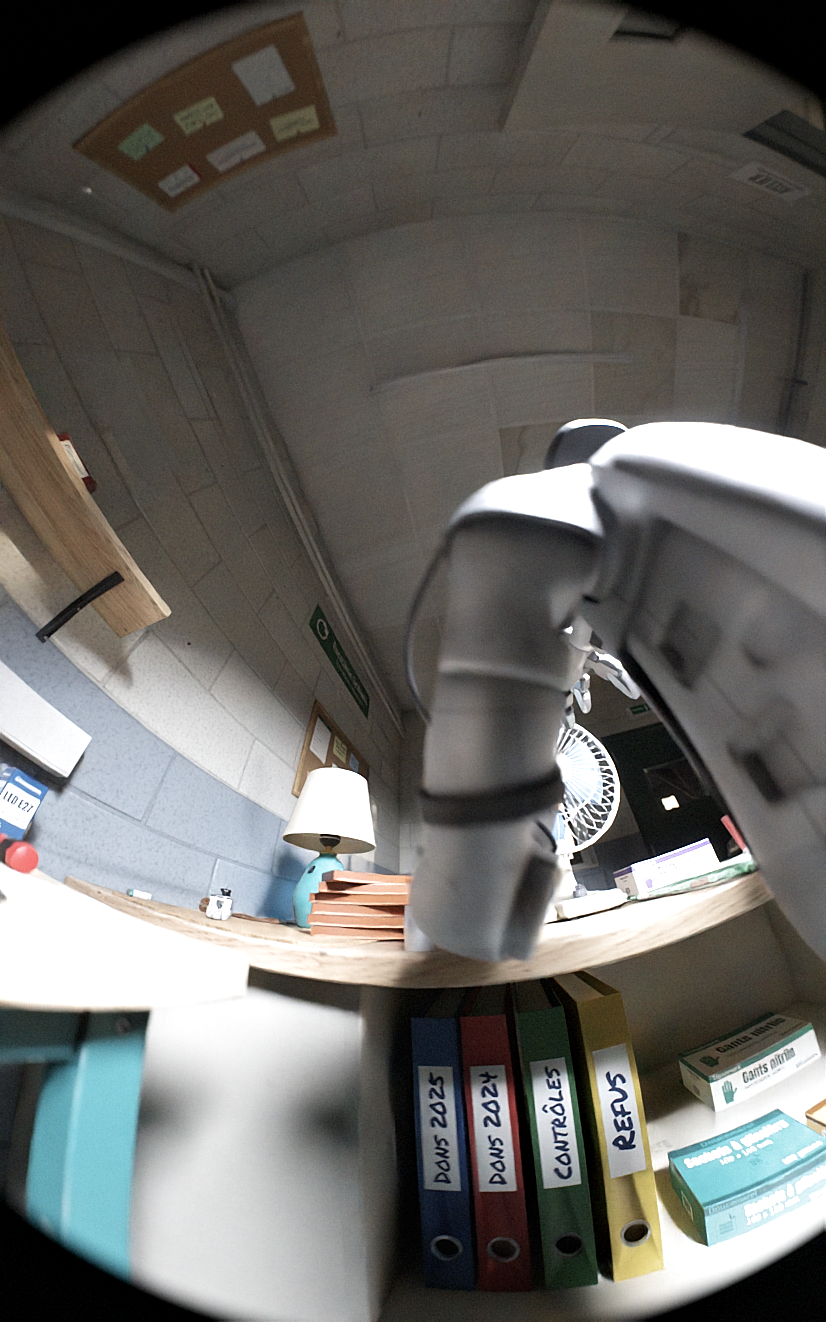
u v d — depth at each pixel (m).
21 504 0.264
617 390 1.231
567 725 0.490
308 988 0.203
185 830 0.573
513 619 0.119
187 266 0.506
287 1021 0.177
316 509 1.705
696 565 0.084
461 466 1.585
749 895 0.155
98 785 0.396
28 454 0.219
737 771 0.072
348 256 0.763
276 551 1.271
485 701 0.116
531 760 0.109
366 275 0.841
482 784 0.109
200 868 0.574
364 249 0.746
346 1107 0.117
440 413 1.369
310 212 0.480
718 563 0.074
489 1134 0.110
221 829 0.687
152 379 0.534
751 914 0.397
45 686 0.329
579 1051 0.169
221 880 0.621
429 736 0.134
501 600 0.121
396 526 1.831
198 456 0.776
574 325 1.008
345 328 1.020
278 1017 0.180
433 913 0.105
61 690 0.360
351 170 0.331
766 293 0.596
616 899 0.327
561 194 0.473
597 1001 0.188
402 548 1.942
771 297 0.601
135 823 0.453
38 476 0.248
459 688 0.124
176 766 0.604
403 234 0.705
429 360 1.169
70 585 0.390
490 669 0.119
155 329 0.489
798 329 0.665
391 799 2.239
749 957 0.336
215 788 0.712
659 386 1.175
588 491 0.127
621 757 2.251
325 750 1.397
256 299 0.840
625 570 0.121
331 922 0.321
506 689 0.115
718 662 0.079
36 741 0.275
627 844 1.759
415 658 2.657
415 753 2.774
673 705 0.108
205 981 0.102
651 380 1.159
